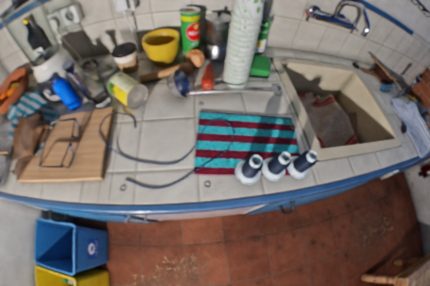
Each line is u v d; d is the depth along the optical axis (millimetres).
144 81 515
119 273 874
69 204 317
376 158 446
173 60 576
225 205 358
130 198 347
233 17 362
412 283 436
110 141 414
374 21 539
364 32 399
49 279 534
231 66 478
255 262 1000
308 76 710
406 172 1372
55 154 358
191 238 1062
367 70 714
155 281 884
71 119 384
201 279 923
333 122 648
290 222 1153
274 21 593
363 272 909
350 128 661
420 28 495
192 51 542
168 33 554
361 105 672
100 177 347
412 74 830
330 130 645
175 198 358
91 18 467
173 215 731
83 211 329
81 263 624
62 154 361
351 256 996
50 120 399
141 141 422
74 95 432
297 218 1169
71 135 356
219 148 424
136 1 454
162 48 491
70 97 420
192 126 456
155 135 434
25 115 385
